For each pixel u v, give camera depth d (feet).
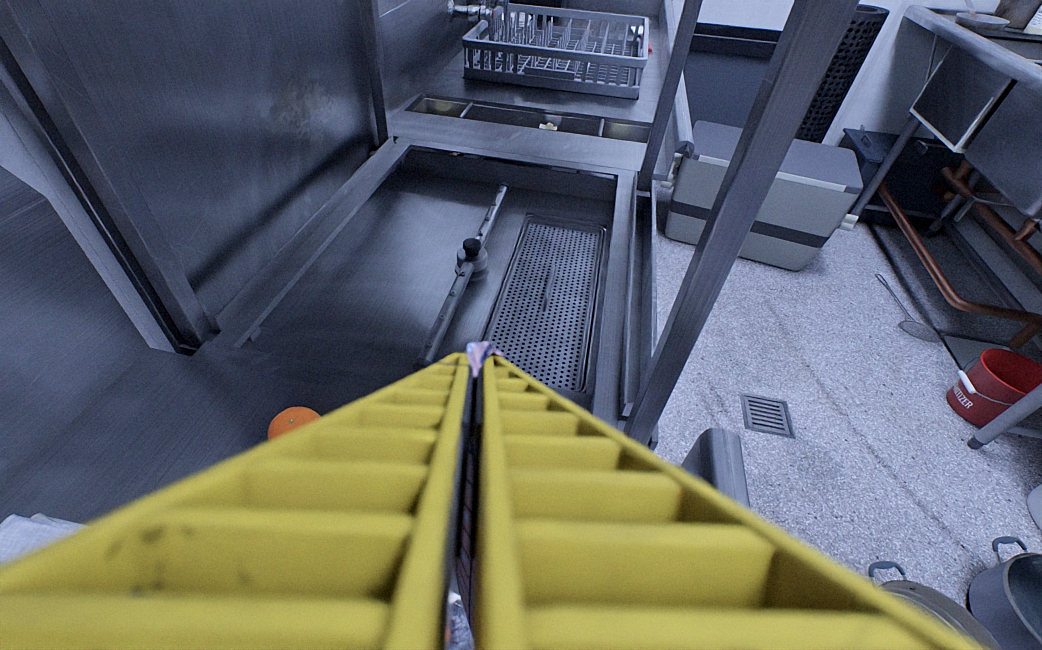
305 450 0.175
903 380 5.770
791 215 6.646
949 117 6.238
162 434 1.651
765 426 5.416
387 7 3.376
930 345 6.231
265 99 2.236
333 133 2.859
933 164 7.650
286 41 2.303
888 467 4.901
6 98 1.468
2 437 1.466
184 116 1.822
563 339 2.439
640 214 3.244
